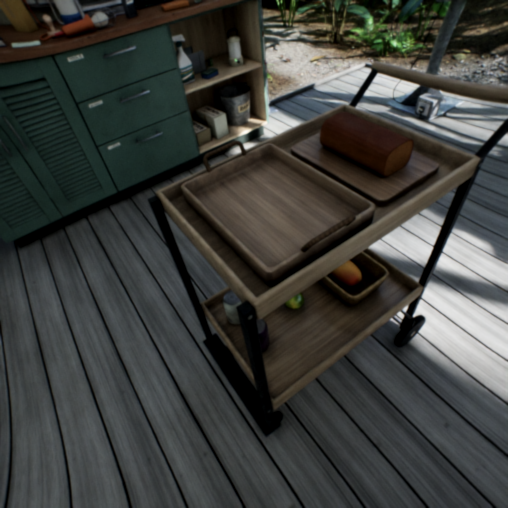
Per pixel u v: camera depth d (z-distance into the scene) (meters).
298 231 0.656
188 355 1.356
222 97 2.269
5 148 1.558
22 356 1.444
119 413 1.228
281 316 1.067
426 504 0.961
